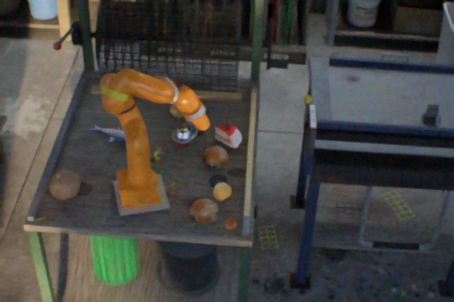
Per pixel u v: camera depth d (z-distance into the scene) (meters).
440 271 3.492
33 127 4.281
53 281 3.391
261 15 3.098
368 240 3.317
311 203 3.073
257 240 3.630
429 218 3.434
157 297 3.063
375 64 3.292
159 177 2.758
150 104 3.138
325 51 5.006
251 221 2.612
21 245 3.559
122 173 2.658
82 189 2.718
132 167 2.562
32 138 4.202
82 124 3.020
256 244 3.609
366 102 3.088
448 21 4.403
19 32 5.116
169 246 2.940
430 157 2.818
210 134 2.989
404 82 3.215
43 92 4.556
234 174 2.804
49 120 4.348
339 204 3.496
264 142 4.224
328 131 2.806
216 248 3.054
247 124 3.046
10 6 5.059
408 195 3.555
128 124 2.555
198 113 2.461
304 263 3.318
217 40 3.072
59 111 4.407
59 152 2.876
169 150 2.905
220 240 2.547
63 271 3.440
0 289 3.341
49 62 4.821
